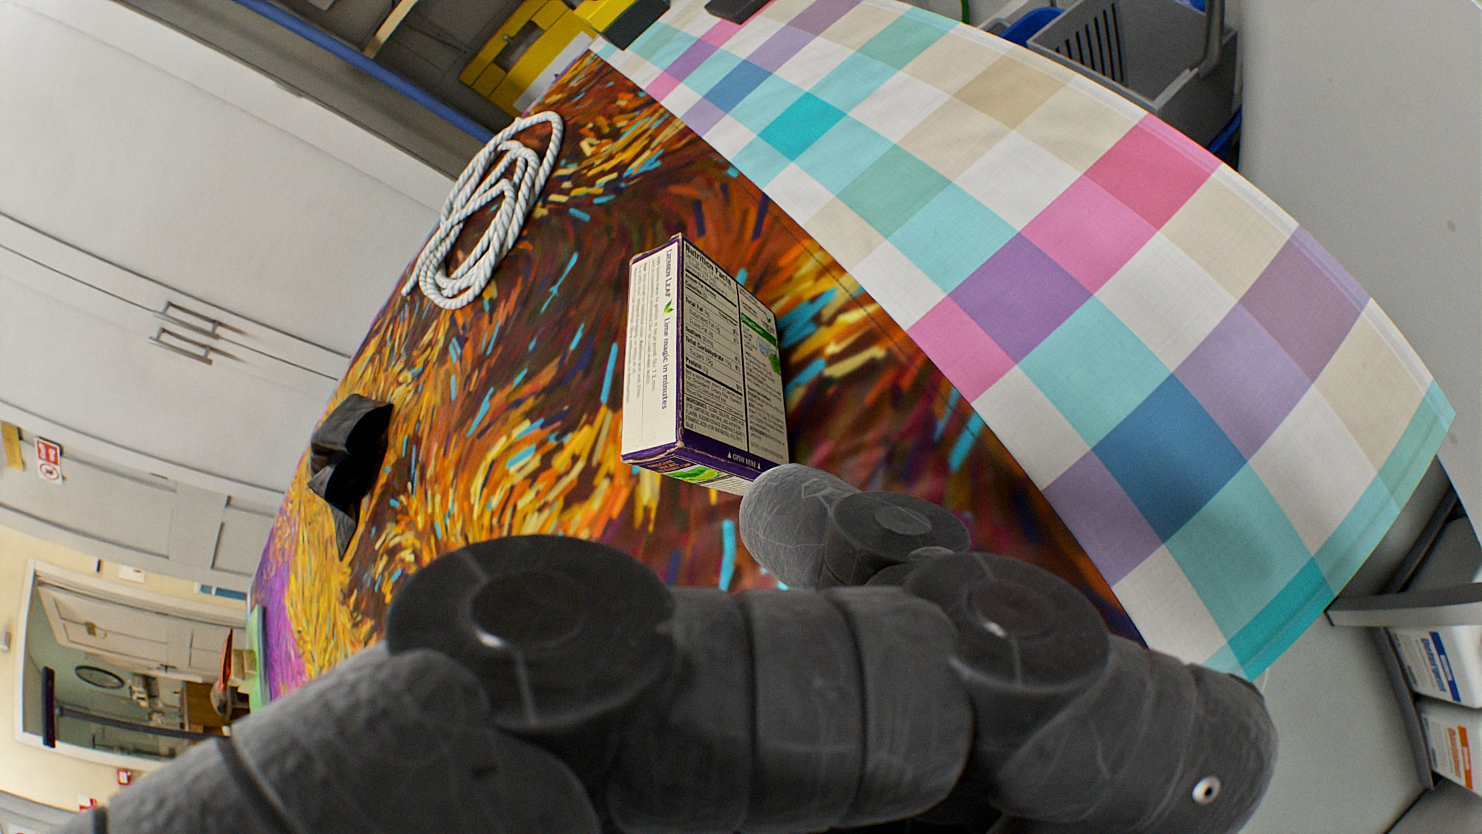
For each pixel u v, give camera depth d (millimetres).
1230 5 417
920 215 222
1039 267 184
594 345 328
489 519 346
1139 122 165
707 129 331
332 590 522
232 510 1268
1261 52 151
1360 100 98
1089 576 147
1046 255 183
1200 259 144
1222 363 133
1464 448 106
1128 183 166
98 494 928
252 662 703
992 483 176
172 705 3005
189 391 680
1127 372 156
